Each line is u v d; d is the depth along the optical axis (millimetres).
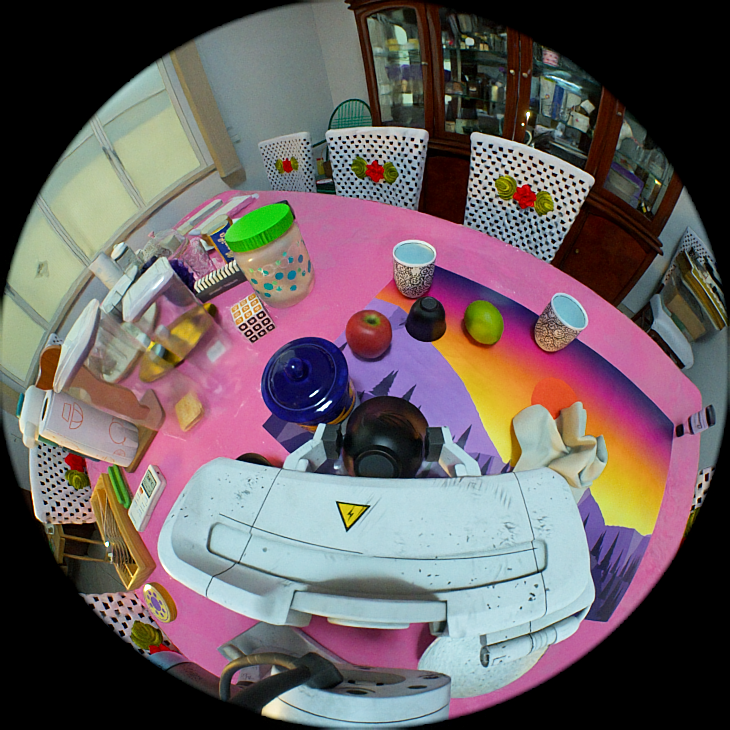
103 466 314
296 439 316
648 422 218
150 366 427
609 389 270
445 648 136
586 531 182
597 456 189
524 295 384
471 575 57
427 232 493
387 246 489
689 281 326
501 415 292
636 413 235
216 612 184
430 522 79
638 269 604
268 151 919
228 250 467
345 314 409
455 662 117
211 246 614
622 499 181
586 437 195
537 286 387
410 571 63
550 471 88
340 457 297
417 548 69
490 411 298
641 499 163
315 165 1615
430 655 121
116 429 278
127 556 188
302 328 408
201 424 345
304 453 125
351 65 826
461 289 404
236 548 68
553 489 79
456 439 288
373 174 719
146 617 143
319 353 229
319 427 147
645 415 227
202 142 819
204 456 317
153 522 260
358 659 147
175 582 204
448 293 403
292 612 58
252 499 89
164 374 412
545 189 486
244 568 59
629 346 291
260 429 330
